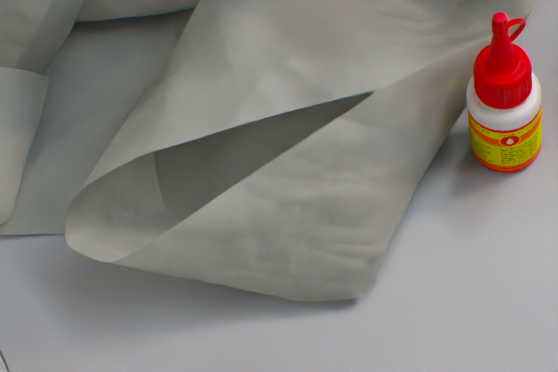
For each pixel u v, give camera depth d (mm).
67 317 649
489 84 595
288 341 626
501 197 644
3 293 661
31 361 642
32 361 642
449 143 661
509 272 625
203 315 639
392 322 623
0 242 674
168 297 646
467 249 634
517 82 593
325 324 628
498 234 635
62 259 665
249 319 635
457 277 628
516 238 633
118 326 643
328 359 619
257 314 635
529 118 612
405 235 642
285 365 621
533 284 621
